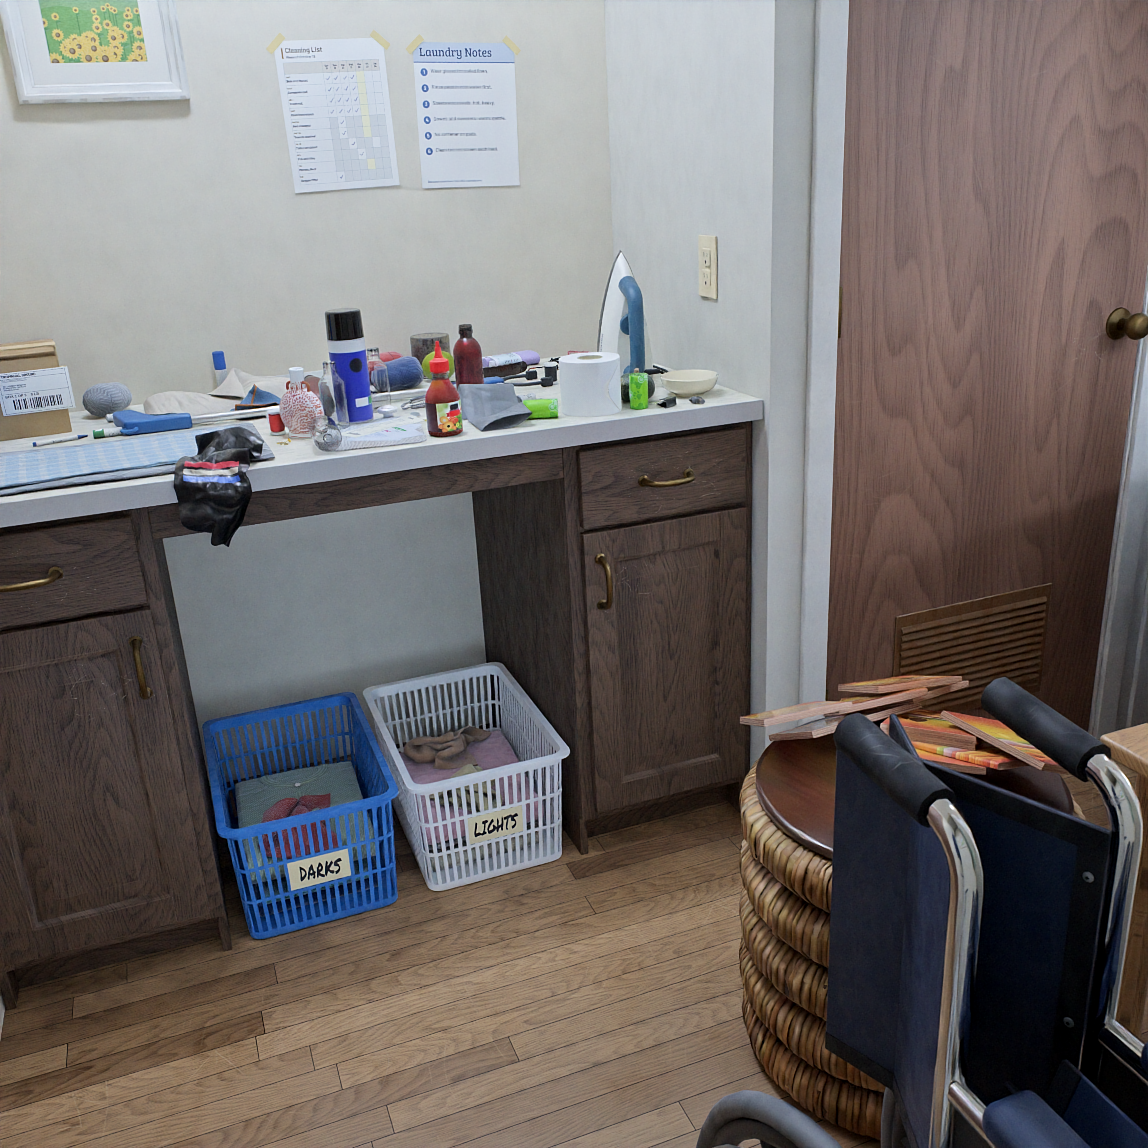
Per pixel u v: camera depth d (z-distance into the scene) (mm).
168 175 2154
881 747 784
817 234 1901
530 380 2293
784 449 2029
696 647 2141
